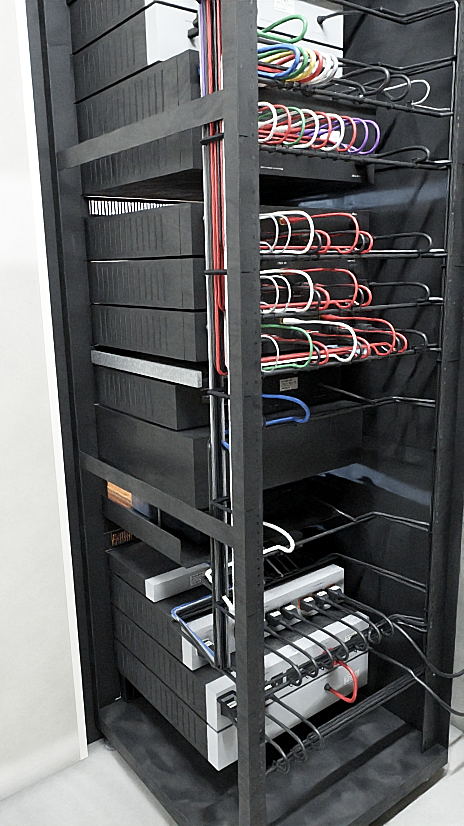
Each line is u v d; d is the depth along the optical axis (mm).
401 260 1333
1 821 1374
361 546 1551
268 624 1383
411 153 1271
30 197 1252
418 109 1126
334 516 1465
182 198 1468
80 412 1424
